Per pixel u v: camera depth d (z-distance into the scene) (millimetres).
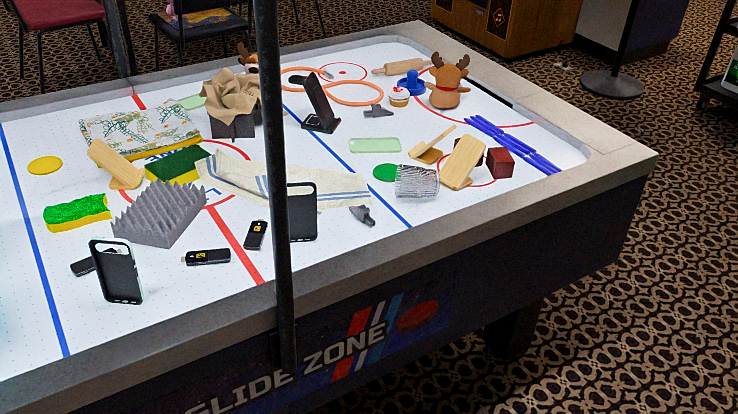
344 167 1622
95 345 1126
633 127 3421
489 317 1665
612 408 1954
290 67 2073
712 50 3372
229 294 1240
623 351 2141
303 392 1389
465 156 1557
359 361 1443
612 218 1740
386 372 1534
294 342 1217
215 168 1579
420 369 2050
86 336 1142
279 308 1151
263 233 1375
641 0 3822
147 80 1922
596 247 1783
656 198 2883
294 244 1369
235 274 1286
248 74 1812
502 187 1573
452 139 1755
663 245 2610
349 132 1767
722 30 3296
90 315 1183
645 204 2842
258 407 1329
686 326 2244
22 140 1675
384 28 2337
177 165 1533
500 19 3941
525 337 2026
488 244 1471
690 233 2681
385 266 1296
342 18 4610
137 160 1615
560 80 3875
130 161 1608
